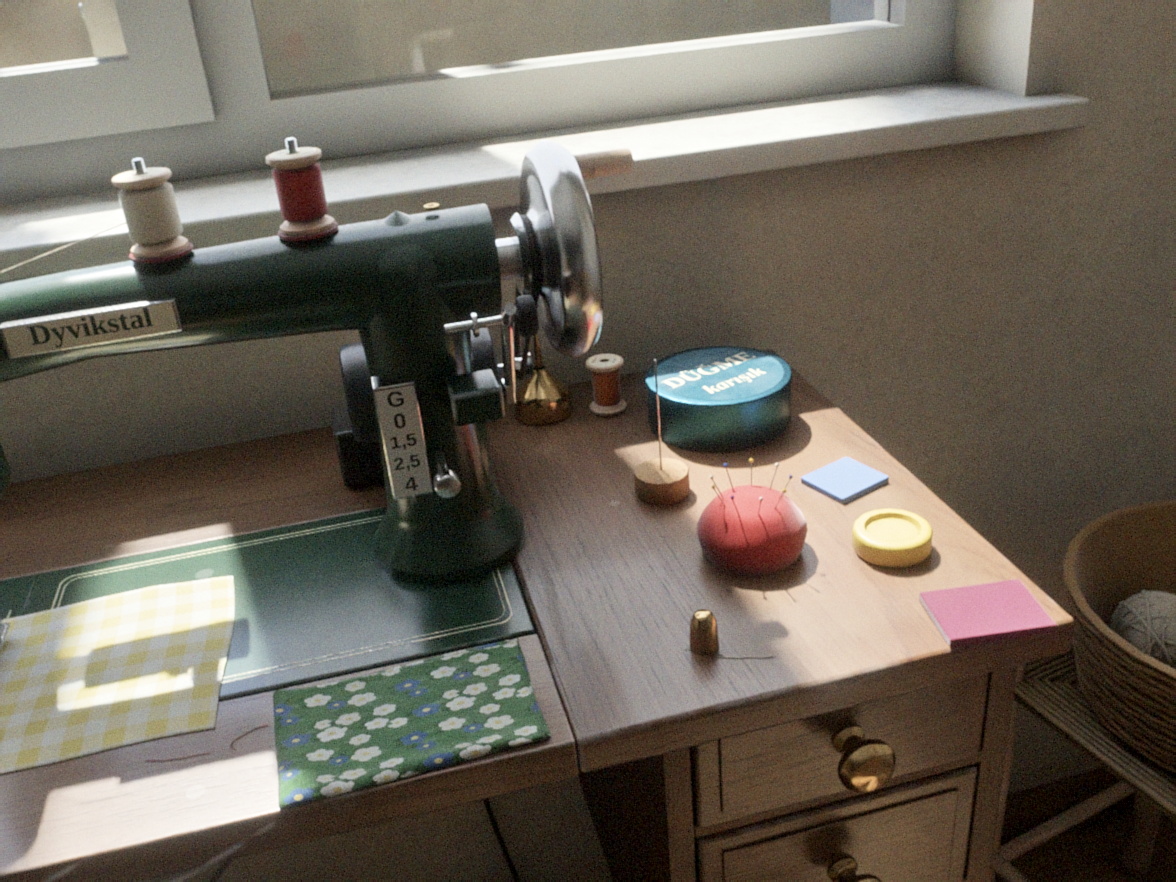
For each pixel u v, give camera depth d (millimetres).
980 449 1110
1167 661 979
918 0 1013
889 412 1061
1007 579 625
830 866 665
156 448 892
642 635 607
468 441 654
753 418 783
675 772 603
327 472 815
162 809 515
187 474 830
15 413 851
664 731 547
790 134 882
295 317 595
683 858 635
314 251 590
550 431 847
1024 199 996
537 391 852
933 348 1042
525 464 801
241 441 908
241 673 603
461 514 665
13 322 560
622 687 569
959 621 586
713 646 587
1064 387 1103
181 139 906
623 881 838
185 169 917
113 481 830
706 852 635
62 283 571
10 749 559
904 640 584
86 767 545
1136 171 1013
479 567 668
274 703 571
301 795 511
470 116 957
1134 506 1054
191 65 869
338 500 775
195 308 579
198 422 892
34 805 523
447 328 576
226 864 1059
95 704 587
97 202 867
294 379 896
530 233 618
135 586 692
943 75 1052
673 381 814
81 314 563
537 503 748
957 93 986
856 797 651
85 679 608
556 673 584
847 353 1020
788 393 805
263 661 611
